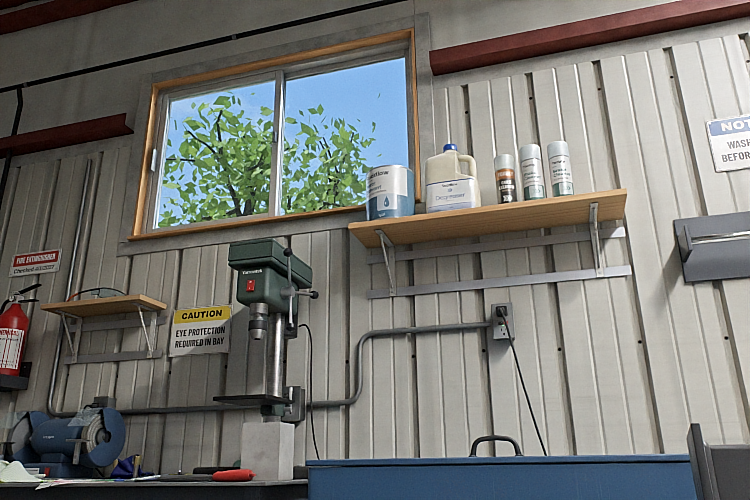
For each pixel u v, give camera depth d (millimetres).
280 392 1899
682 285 1811
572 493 1219
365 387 1996
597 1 2217
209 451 2085
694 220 1850
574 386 1809
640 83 2056
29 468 1978
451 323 1980
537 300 1923
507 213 1869
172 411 2156
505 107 2177
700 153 1921
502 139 2140
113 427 2055
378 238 2058
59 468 1949
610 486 1203
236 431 2079
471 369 1914
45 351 2431
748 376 1685
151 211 2554
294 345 2120
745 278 1767
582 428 1765
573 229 1962
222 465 2055
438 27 2395
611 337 1822
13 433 2051
